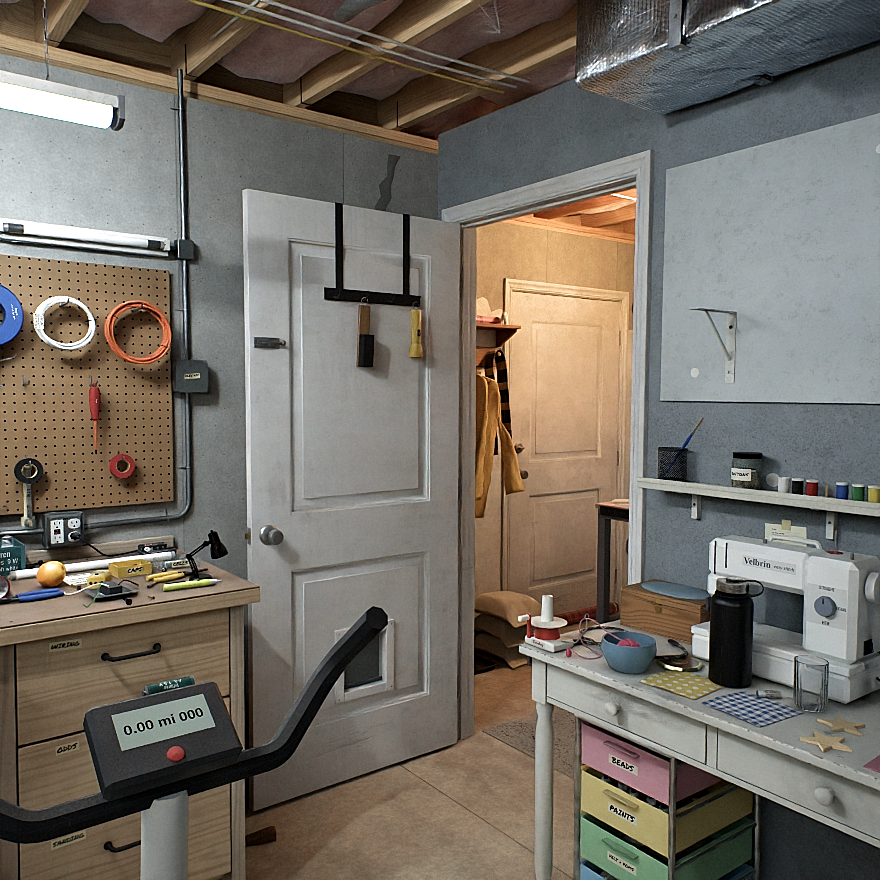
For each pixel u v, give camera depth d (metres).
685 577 2.342
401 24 2.351
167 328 2.488
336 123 2.974
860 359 1.918
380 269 2.880
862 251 1.906
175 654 2.015
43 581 2.061
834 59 1.957
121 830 1.962
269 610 2.690
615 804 2.030
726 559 1.950
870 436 1.919
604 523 4.120
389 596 2.983
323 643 2.825
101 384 2.448
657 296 2.382
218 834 2.113
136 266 2.514
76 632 1.839
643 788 1.958
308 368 2.729
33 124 2.324
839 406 1.973
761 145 2.096
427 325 3.022
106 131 2.442
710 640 1.844
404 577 3.019
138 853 1.990
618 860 2.030
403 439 2.981
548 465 4.778
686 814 1.946
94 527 2.451
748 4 1.702
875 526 1.918
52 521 2.347
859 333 1.918
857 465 1.945
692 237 2.266
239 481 2.757
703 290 2.244
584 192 2.620
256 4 2.182
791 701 1.738
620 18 1.954
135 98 2.487
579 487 4.950
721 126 2.199
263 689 2.693
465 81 2.614
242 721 2.134
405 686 3.051
